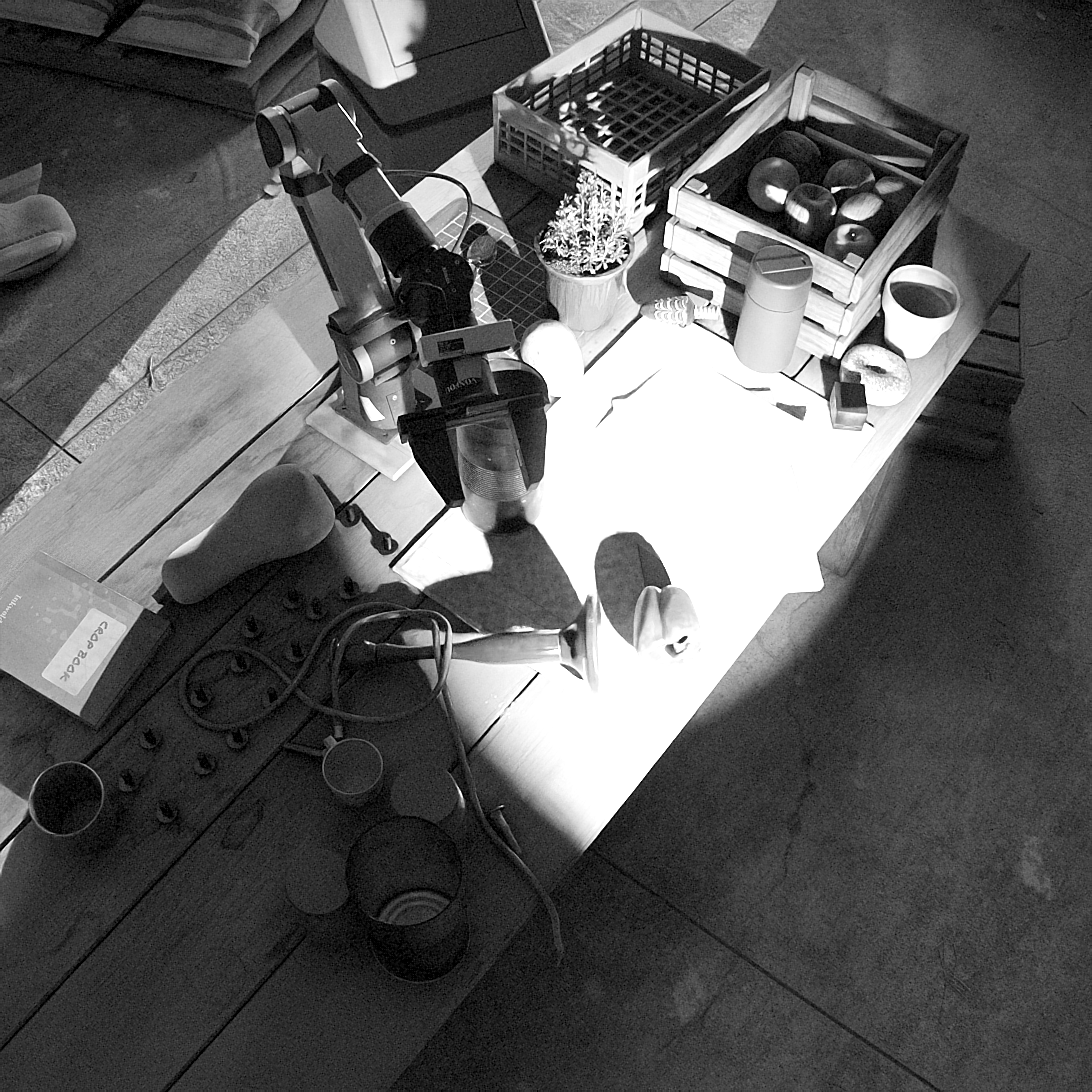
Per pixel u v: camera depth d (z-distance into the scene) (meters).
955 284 1.724
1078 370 2.686
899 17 3.436
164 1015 1.172
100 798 1.280
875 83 3.241
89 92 3.195
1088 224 2.960
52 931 1.213
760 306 1.516
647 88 1.938
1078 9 3.531
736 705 2.234
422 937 1.066
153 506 1.498
